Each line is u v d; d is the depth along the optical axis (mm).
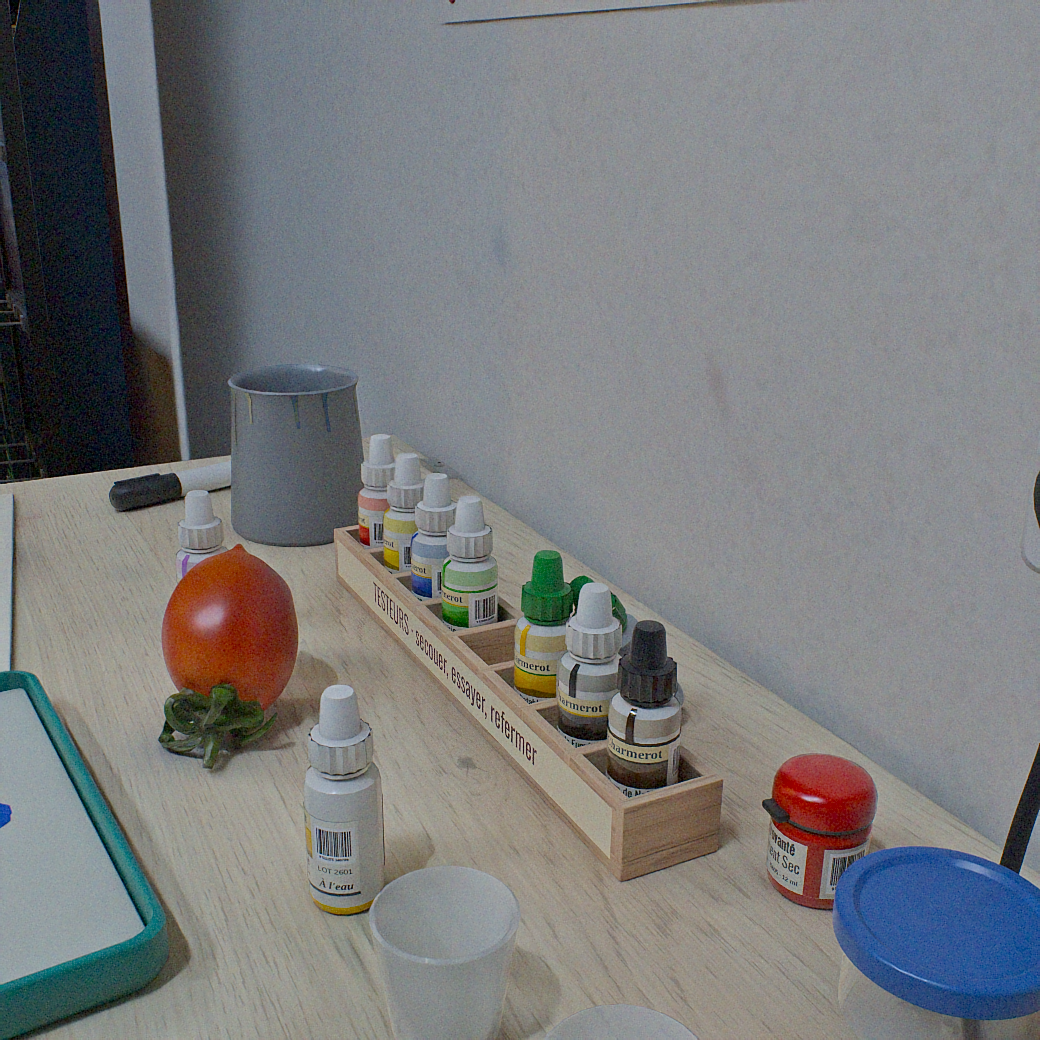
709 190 544
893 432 464
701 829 418
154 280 1736
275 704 522
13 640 577
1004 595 427
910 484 460
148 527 723
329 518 697
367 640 582
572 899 400
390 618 579
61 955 353
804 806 385
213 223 1374
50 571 657
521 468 758
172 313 1656
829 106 469
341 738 374
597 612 432
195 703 477
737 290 537
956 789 462
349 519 707
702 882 409
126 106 1729
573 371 680
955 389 433
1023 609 421
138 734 496
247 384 717
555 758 438
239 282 1310
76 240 2218
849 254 471
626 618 484
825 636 518
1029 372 403
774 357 521
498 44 702
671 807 408
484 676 487
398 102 846
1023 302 401
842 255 474
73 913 370
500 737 480
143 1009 350
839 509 498
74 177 2183
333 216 1004
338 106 955
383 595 583
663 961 372
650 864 412
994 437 421
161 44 1474
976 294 418
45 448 1927
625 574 662
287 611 493
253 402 675
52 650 567
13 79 1745
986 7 397
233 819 440
